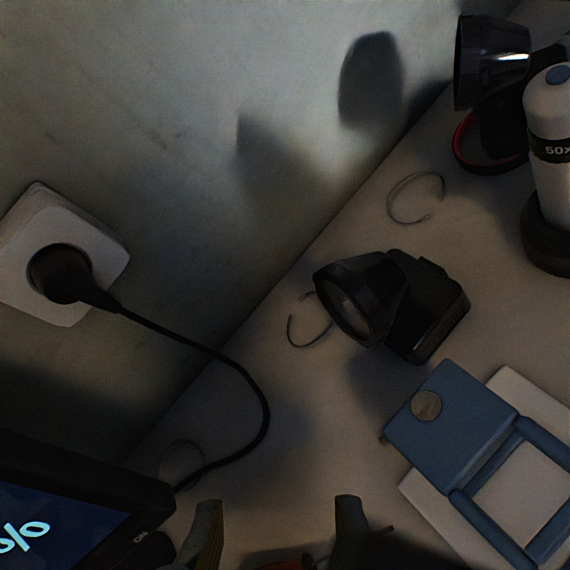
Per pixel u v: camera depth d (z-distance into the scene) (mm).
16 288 335
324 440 421
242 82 393
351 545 64
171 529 465
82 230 341
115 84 341
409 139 519
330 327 462
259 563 404
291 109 431
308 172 479
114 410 494
